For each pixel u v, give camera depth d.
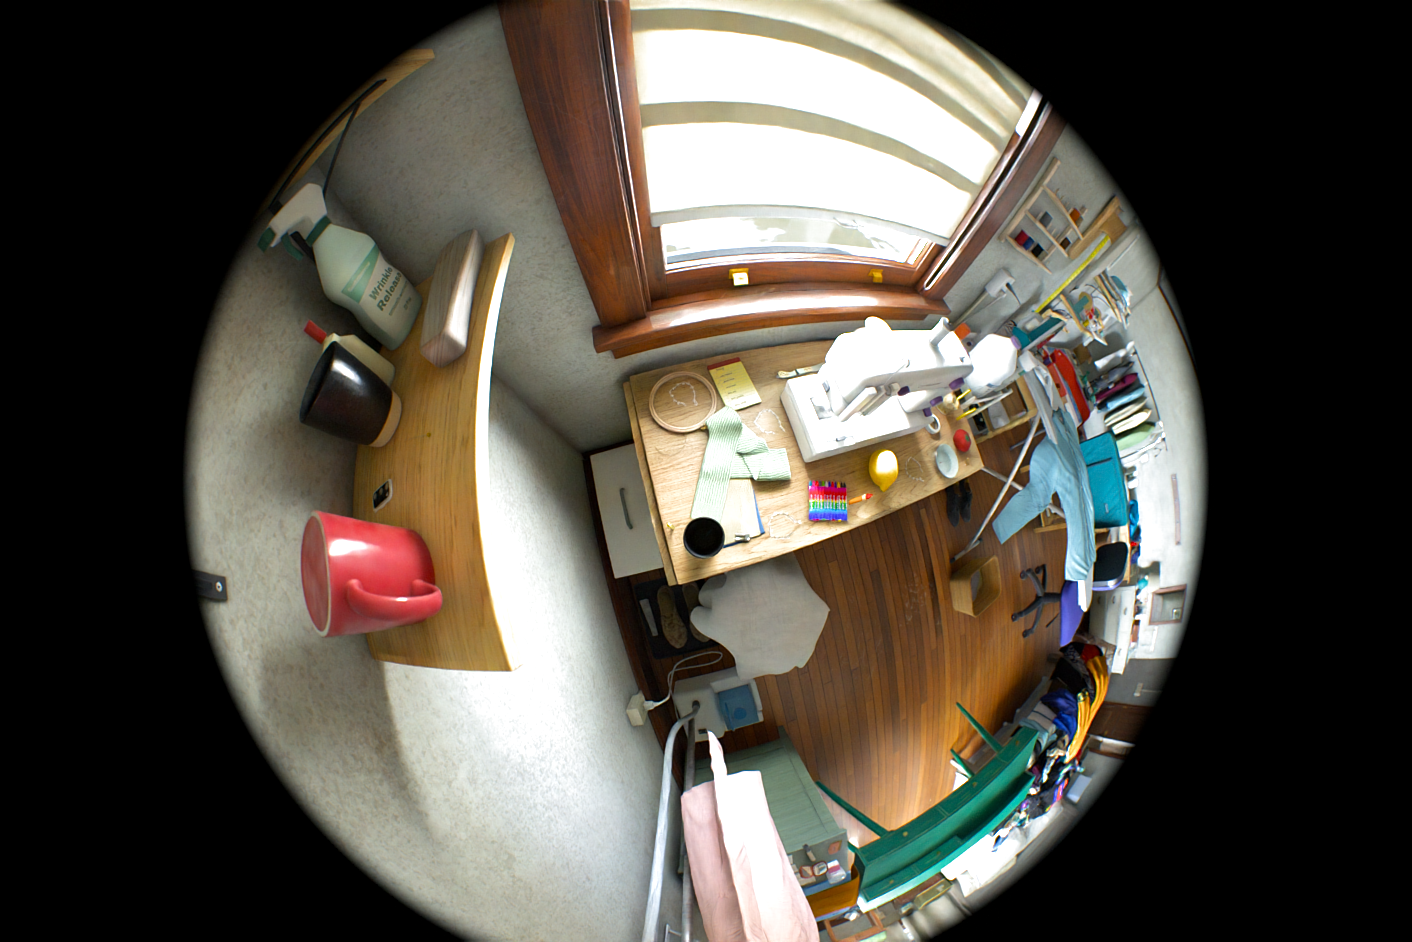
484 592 0.160
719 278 0.547
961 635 1.199
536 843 0.157
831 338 0.810
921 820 0.391
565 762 0.363
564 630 0.616
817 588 1.308
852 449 0.656
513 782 0.222
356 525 0.103
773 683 1.197
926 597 1.274
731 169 0.287
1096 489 0.638
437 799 0.096
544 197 0.254
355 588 0.078
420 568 0.147
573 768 0.372
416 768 0.104
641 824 0.431
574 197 0.262
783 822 0.504
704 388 0.709
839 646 1.234
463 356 0.206
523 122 0.129
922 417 0.608
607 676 0.747
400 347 0.216
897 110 0.125
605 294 0.463
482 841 0.093
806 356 0.737
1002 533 0.838
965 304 0.648
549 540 0.698
